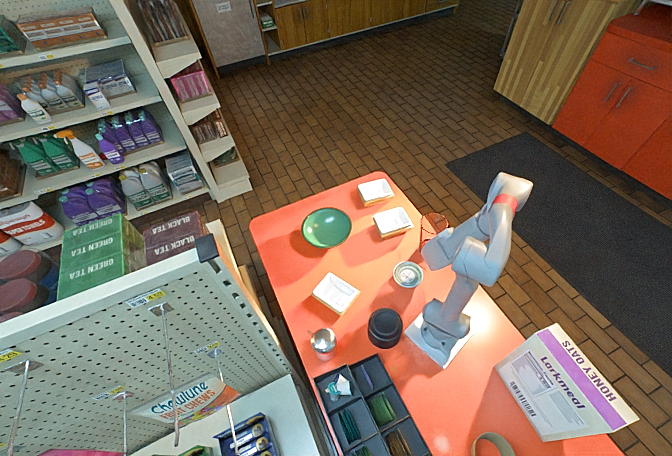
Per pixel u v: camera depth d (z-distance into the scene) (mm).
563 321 1808
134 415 867
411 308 994
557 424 693
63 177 2005
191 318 660
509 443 774
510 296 1916
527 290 1932
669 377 1619
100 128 1940
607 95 2234
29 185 2006
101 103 1798
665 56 1912
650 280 1924
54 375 598
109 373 672
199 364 821
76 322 525
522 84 2780
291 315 1003
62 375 608
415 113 3081
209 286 611
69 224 2266
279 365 1078
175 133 2220
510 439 779
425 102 3185
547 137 2767
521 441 775
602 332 1761
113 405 777
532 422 785
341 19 3818
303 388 1368
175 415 481
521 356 735
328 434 1418
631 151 2232
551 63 2491
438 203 2385
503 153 2668
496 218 546
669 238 2090
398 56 3795
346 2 3706
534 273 1997
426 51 3834
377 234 1171
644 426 1504
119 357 647
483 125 2915
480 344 917
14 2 1640
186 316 647
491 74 3439
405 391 855
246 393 1136
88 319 532
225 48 3524
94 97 1764
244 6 3324
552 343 651
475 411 818
